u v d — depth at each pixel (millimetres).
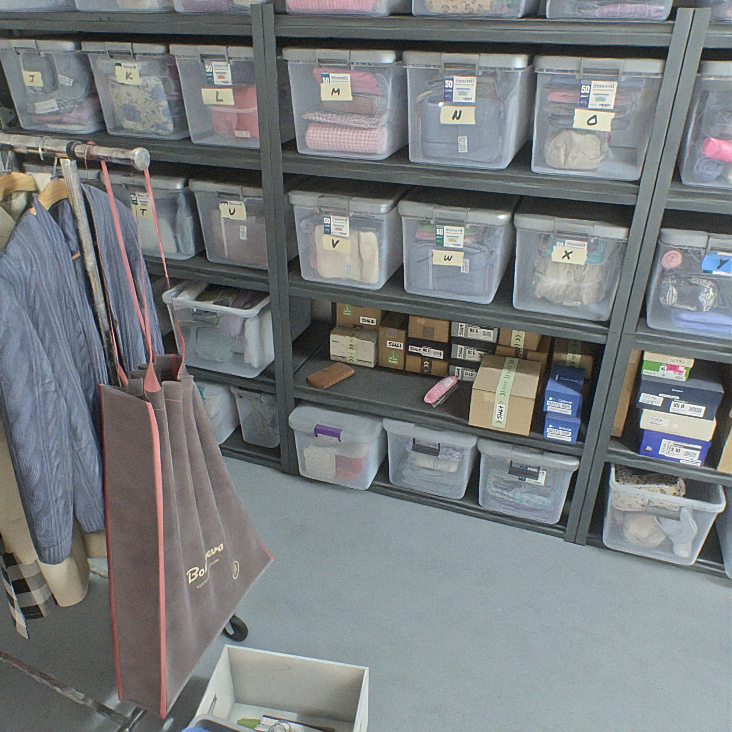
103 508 1420
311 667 1811
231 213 2454
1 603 2279
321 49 2057
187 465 1426
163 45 2241
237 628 2103
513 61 1854
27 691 1991
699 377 2160
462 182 2053
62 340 1234
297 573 2406
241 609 2262
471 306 2255
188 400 1405
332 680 1823
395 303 2337
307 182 2419
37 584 1647
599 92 1831
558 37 1782
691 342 2037
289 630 2189
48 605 1685
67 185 1203
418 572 2413
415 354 2744
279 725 1872
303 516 2670
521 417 2346
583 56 1851
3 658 1920
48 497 1249
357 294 2384
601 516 2591
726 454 2163
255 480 2867
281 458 2881
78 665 2069
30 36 2578
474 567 2436
